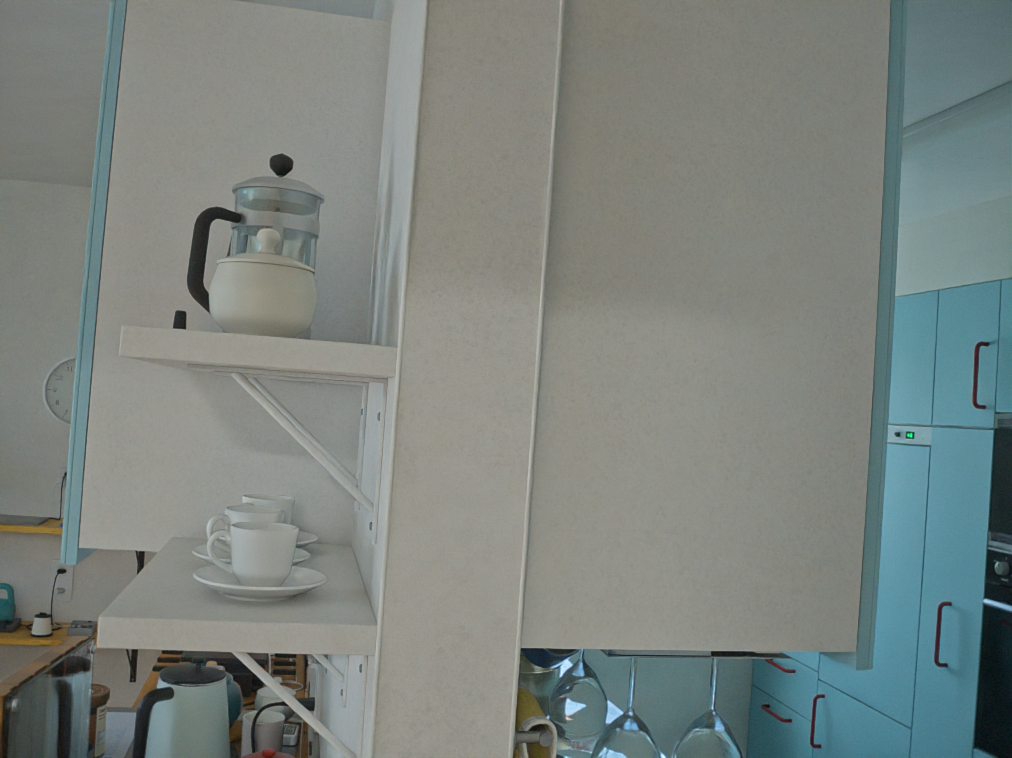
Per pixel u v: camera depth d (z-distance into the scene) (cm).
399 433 80.0
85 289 117.7
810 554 89.5
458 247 81.3
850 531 90.3
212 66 121.1
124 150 118.7
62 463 368.0
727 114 88.7
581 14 86.0
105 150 118.5
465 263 81.4
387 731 79.3
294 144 123.0
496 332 81.8
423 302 80.6
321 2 182.5
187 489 119.5
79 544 116.7
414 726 79.7
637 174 86.8
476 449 81.3
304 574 92.7
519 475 82.0
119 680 370.4
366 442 109.7
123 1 119.2
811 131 90.4
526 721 84.5
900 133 92.5
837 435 90.3
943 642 299.8
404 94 95.1
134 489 118.2
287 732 202.6
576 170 85.6
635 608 85.9
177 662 262.9
